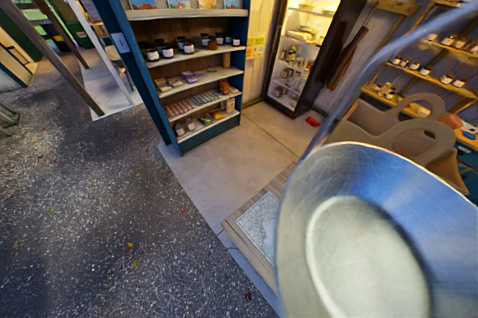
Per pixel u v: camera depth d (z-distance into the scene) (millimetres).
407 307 148
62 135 1792
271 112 2496
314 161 197
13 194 1251
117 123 2036
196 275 1065
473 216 161
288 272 122
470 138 1158
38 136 1748
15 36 2815
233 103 1875
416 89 1535
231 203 1467
